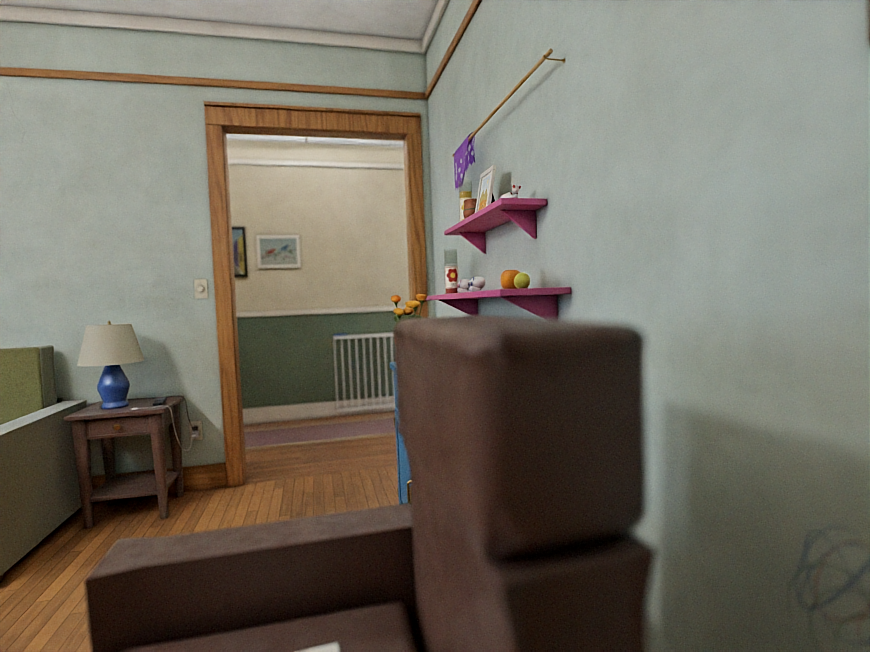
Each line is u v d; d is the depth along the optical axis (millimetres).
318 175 4521
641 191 1151
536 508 474
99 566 886
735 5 867
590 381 482
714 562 985
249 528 1026
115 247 2704
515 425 465
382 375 4750
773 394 838
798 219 778
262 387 4471
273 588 937
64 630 1603
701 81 955
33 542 2094
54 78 2593
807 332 773
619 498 499
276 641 857
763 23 816
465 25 2276
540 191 1657
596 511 492
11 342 2594
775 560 847
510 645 473
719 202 930
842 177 707
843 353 720
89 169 2655
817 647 775
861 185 683
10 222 2570
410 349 787
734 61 877
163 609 891
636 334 501
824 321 745
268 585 935
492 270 2141
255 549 936
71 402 2585
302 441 3806
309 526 1026
